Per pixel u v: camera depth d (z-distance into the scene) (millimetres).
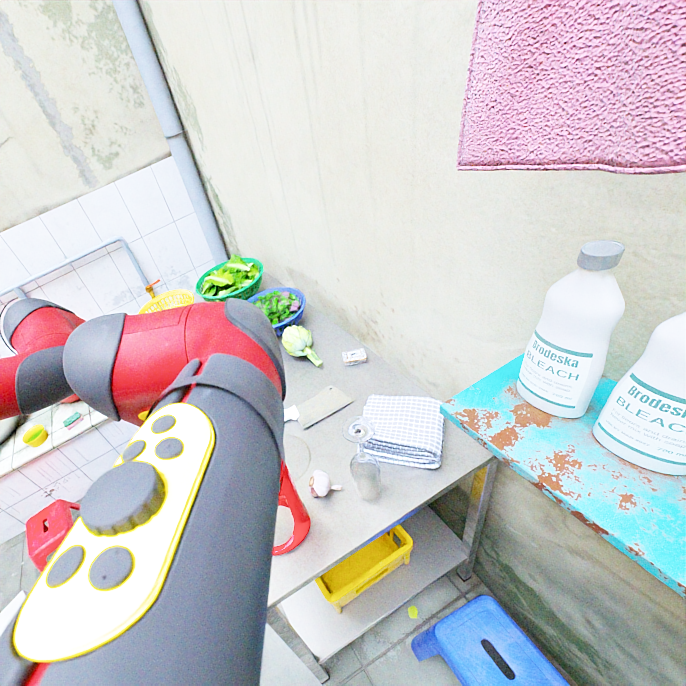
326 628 1113
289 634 836
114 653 101
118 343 316
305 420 972
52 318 545
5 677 100
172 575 120
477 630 970
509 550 996
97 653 101
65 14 1507
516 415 529
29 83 1561
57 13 1497
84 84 1629
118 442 1922
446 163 592
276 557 758
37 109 1610
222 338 253
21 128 1620
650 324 458
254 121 1095
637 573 667
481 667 923
